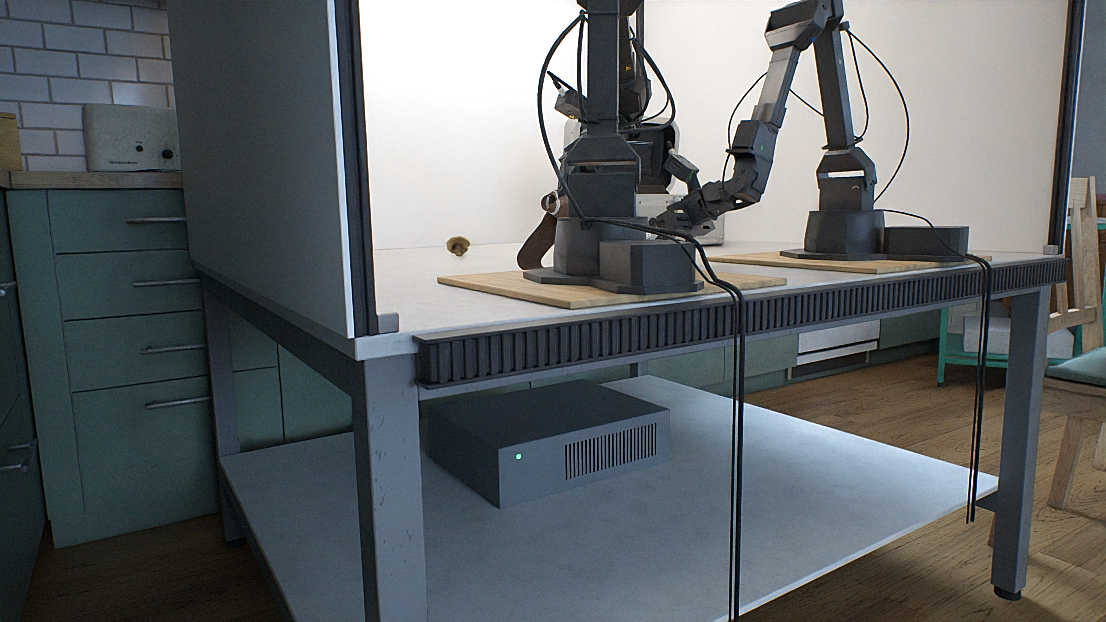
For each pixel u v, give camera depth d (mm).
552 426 1435
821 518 1266
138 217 1643
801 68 1759
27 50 1961
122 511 1751
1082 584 1459
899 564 1551
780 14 1124
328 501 1377
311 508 1345
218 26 970
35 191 1533
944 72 1467
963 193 1457
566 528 1244
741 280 876
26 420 1499
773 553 1143
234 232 1021
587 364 728
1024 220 1365
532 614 983
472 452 1406
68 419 1613
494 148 2010
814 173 1756
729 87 1962
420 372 624
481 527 1253
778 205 1858
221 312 1605
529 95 2054
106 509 1731
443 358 591
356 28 550
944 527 1723
